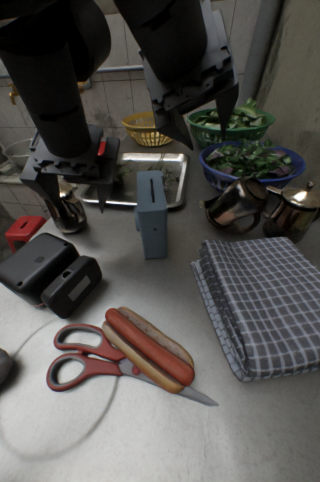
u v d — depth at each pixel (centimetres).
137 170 60.9
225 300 21.6
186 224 41.2
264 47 92.1
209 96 18.8
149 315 27.6
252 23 98.0
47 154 23.6
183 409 20.2
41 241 30.7
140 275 32.6
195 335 25.3
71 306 27.4
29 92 16.7
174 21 14.1
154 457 18.0
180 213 44.0
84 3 17.9
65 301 25.8
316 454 17.5
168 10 13.4
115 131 153.5
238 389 21.1
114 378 22.5
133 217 44.0
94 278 30.2
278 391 20.8
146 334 22.9
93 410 20.6
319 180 44.6
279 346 18.1
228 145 51.0
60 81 16.6
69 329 25.8
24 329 27.2
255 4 93.5
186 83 18.4
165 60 16.8
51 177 28.4
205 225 40.6
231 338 21.0
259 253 26.9
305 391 20.7
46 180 27.1
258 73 99.3
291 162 43.3
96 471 17.6
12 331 27.1
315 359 17.7
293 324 19.5
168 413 20.1
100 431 19.4
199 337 25.1
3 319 28.5
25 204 151.0
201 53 17.3
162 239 31.0
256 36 90.8
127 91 131.7
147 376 20.1
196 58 17.3
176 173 57.9
